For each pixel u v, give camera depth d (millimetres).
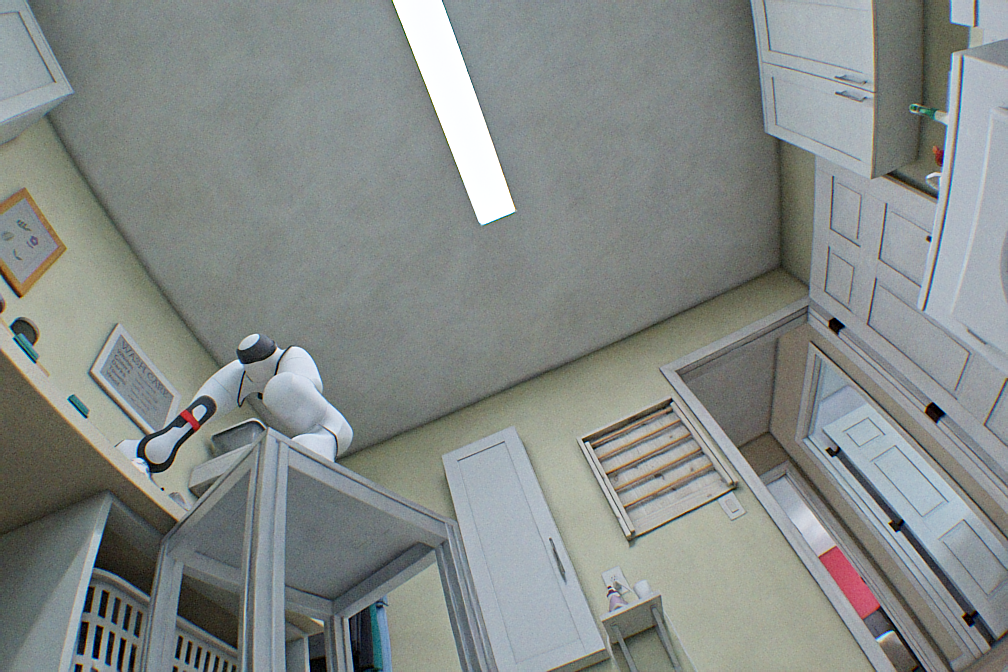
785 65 1802
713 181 2553
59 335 1380
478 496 2331
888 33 1303
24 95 1093
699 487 2128
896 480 2982
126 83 1617
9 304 1186
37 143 1478
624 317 2915
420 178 2186
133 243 1975
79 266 1589
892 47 1336
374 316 2509
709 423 2352
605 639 1771
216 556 848
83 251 1636
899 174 1773
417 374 2772
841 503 3194
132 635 714
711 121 2353
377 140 2046
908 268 1808
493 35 1914
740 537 1894
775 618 1598
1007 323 808
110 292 1741
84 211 1703
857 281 2179
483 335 2738
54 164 1565
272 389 1065
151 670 593
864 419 3457
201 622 1046
